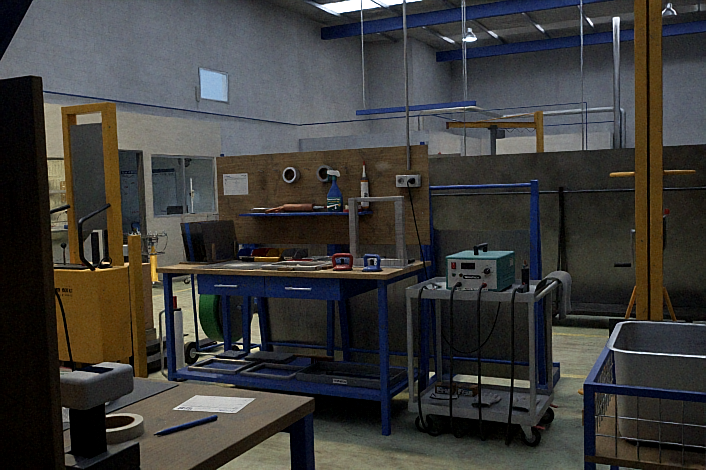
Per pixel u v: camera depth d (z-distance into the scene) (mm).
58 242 9368
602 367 1941
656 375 1767
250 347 5219
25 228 932
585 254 6914
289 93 20540
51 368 935
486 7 19903
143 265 6363
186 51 16428
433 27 23316
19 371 957
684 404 1748
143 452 1269
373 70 25328
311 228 4740
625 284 6804
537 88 27062
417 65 25101
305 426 1536
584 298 6999
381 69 25190
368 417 4207
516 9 19544
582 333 6352
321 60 22271
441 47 26718
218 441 1314
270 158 4842
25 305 942
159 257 11115
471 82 28170
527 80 27205
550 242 7039
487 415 3697
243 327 5202
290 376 4258
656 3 4155
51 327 935
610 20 23016
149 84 15326
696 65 24636
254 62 18929
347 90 23909
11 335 959
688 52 24715
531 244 4287
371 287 4313
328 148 20606
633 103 25613
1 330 967
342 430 3995
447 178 7377
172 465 1204
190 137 11789
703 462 1694
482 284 3726
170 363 4524
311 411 1560
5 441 980
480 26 22886
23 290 942
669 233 6548
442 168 7380
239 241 5005
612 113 25950
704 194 6360
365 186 4489
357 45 24603
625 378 1803
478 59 27980
